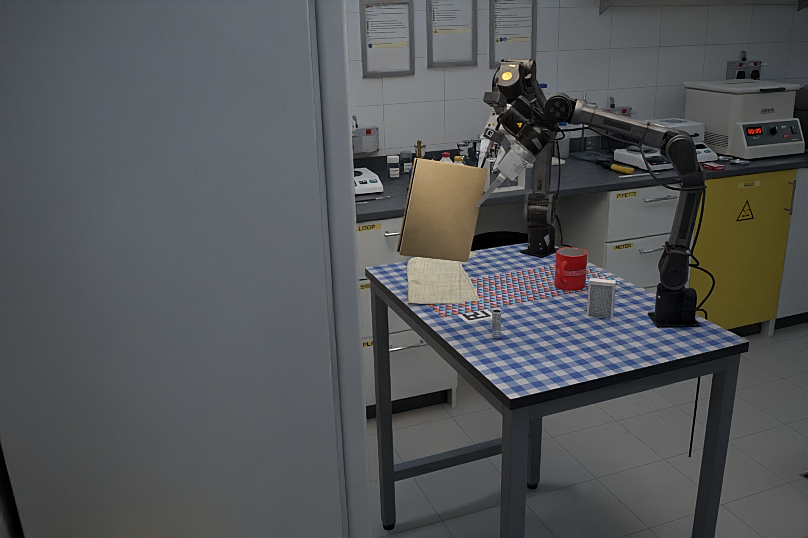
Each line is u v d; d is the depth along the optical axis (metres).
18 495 1.250
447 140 3.507
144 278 1.218
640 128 1.588
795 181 3.390
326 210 1.307
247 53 1.170
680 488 2.573
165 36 1.120
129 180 1.164
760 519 2.397
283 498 1.438
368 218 2.732
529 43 3.502
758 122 3.466
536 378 1.482
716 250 3.398
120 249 1.190
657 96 3.851
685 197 1.610
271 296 1.306
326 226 1.316
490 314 1.799
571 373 1.498
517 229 3.759
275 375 1.354
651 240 3.244
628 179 3.135
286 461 1.415
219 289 1.268
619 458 2.760
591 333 1.678
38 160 1.108
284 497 1.438
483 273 2.079
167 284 1.234
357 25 3.198
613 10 3.612
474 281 2.015
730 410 1.671
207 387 1.314
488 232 3.424
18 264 1.142
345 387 1.413
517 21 3.447
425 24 3.303
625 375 1.501
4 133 1.081
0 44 1.045
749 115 3.461
